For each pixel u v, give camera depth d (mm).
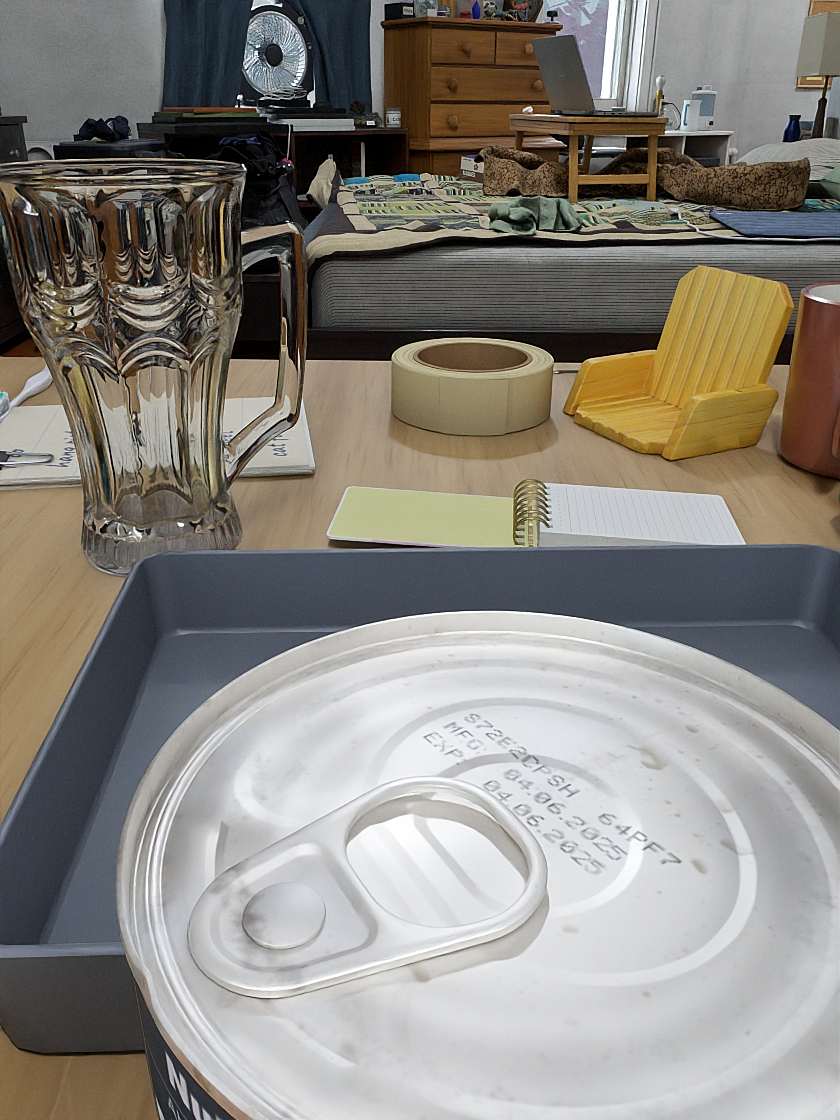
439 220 2629
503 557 345
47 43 3950
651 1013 85
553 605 352
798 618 357
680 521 425
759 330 546
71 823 246
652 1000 86
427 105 4431
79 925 225
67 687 323
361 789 112
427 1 4365
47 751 237
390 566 344
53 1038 195
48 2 3898
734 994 87
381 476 505
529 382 563
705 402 521
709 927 94
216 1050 81
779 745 119
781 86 6246
